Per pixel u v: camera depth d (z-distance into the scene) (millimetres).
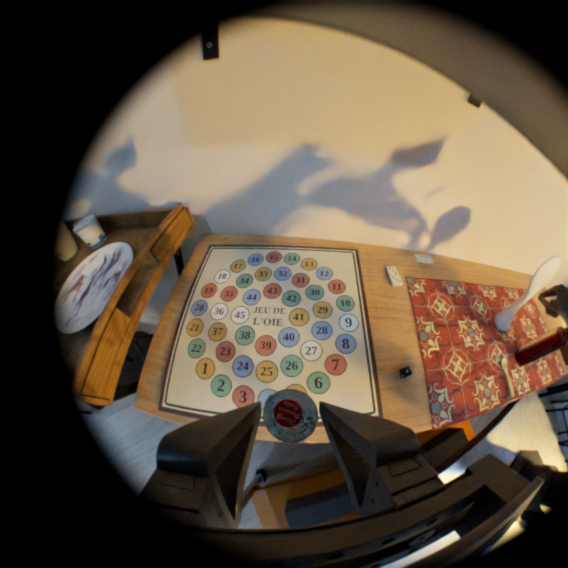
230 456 63
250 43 114
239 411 80
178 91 137
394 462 52
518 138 216
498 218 378
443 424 242
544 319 442
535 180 278
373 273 398
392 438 58
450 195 340
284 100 193
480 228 409
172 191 276
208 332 253
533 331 398
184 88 137
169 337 234
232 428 58
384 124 234
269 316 294
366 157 282
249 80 158
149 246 203
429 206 365
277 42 121
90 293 167
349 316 323
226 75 143
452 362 310
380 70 164
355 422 77
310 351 275
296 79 169
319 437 211
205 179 275
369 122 231
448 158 275
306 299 326
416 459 52
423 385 279
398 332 329
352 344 295
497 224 394
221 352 242
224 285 307
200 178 271
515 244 449
